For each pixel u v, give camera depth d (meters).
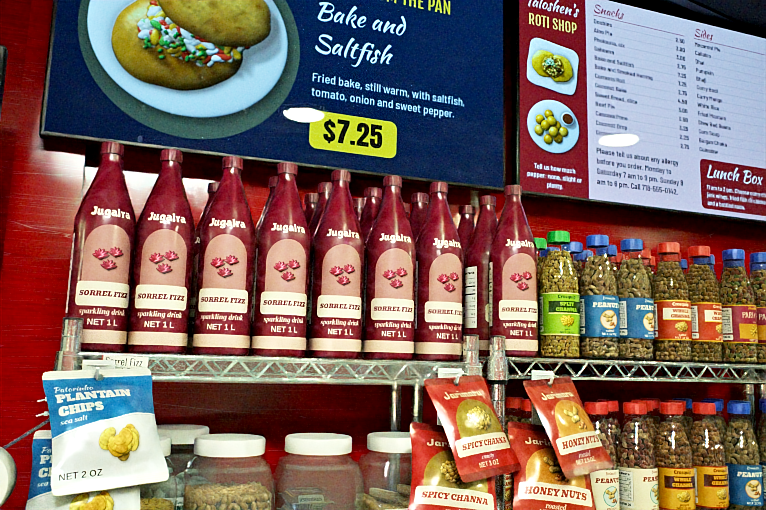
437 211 1.146
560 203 1.601
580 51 1.567
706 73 1.692
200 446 0.986
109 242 0.944
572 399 1.067
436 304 1.103
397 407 1.356
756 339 1.311
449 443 0.987
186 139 1.234
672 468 1.213
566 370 1.547
